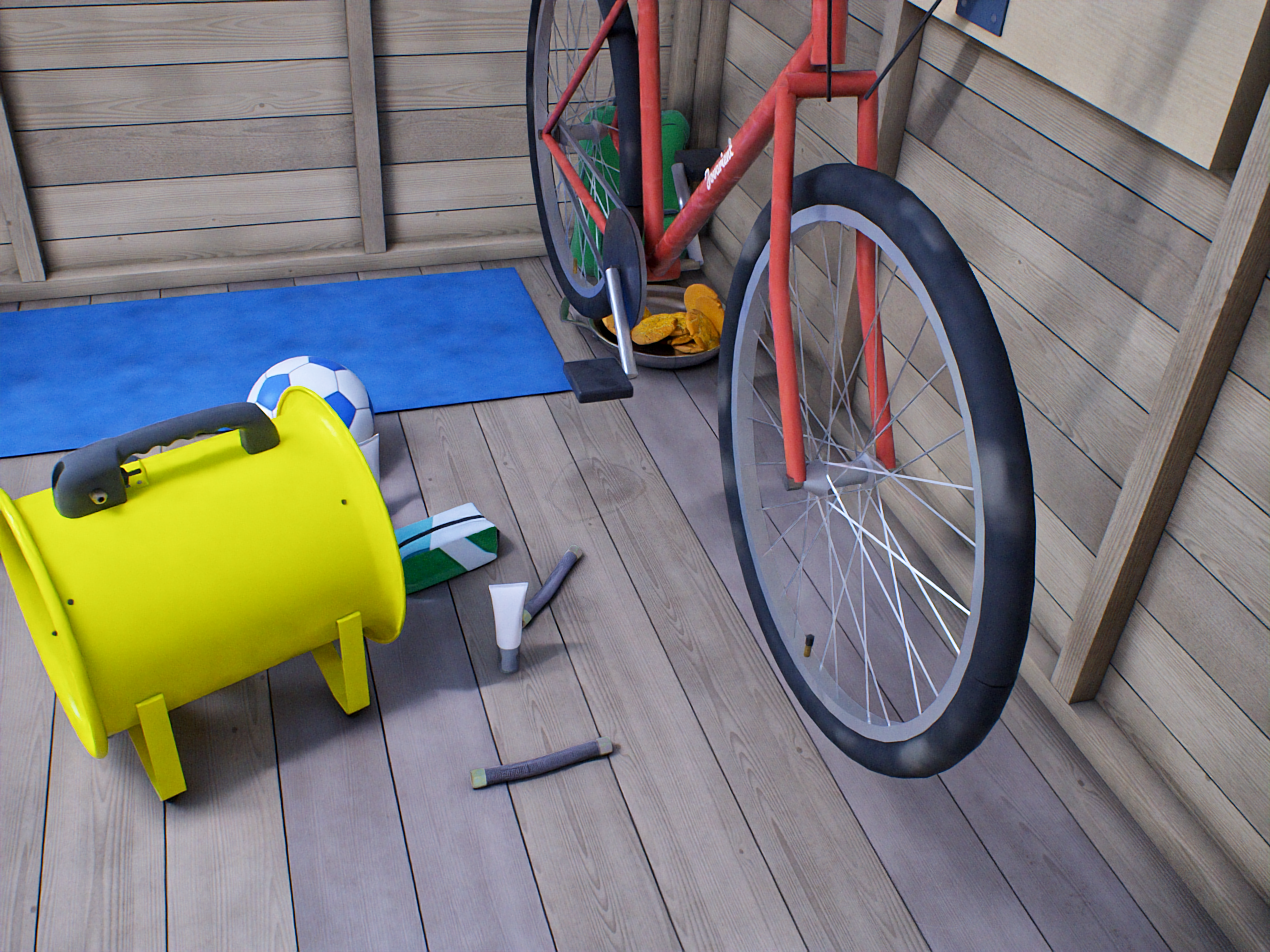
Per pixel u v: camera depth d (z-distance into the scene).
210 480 1.457
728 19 2.646
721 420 1.573
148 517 1.402
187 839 1.493
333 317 2.565
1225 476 1.432
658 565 1.983
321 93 2.558
